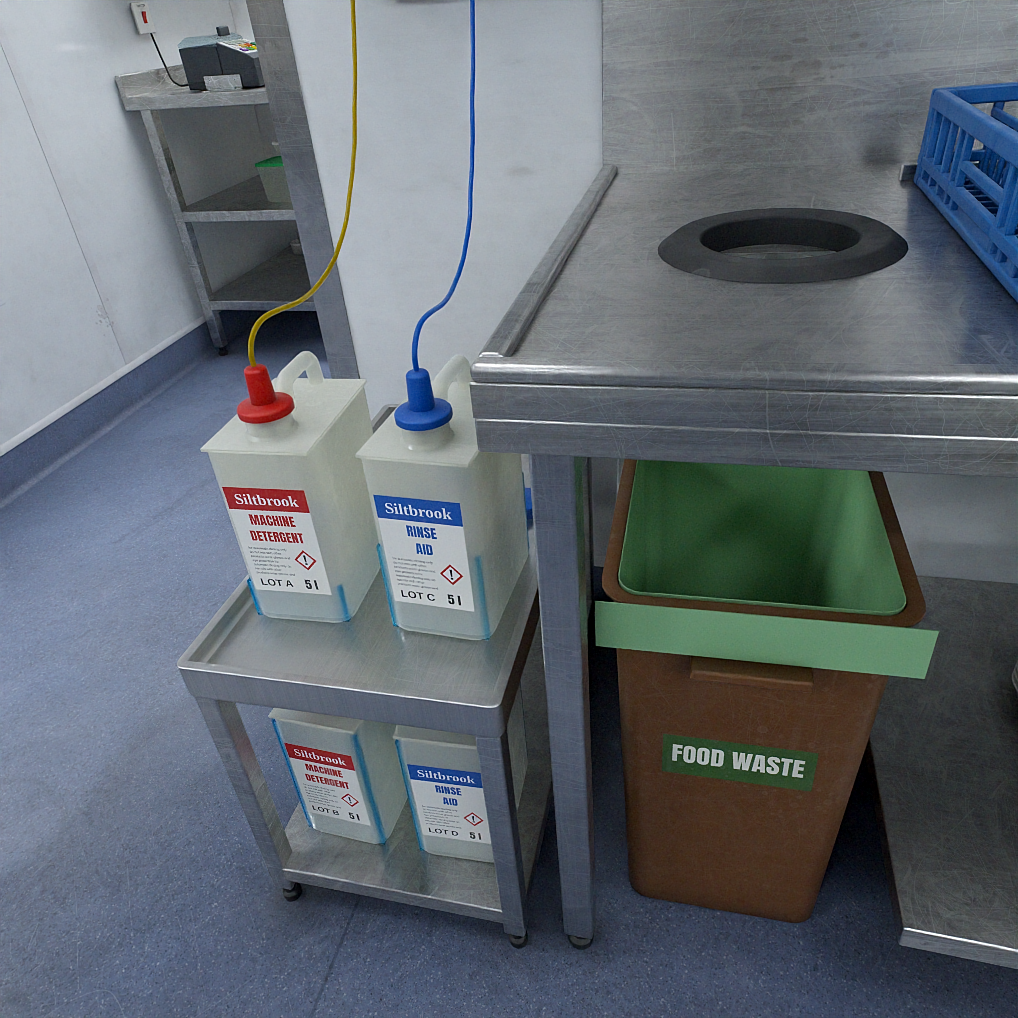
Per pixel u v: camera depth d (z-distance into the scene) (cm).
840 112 104.3
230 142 315.2
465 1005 103.6
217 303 294.3
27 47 223.5
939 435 51.9
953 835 96.7
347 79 118.5
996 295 63.4
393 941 111.2
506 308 132.7
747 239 86.6
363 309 139.2
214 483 223.9
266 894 118.7
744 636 78.1
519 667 89.2
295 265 326.1
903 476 132.7
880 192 93.1
